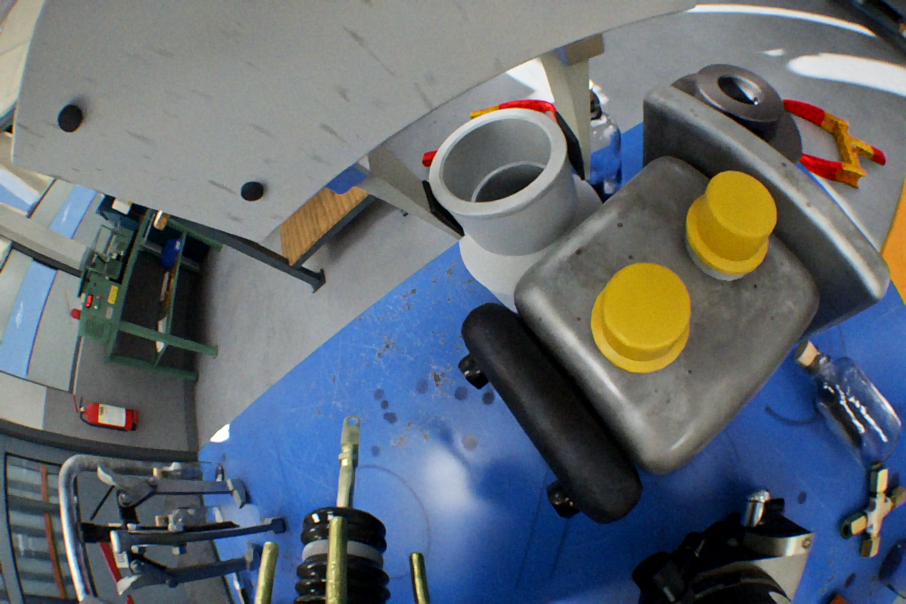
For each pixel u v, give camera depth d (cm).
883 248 11.6
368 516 12.2
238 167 5.7
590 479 7.4
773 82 71.2
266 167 6.1
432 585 18.1
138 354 168.3
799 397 11.4
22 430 53.3
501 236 13.4
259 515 27.9
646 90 101.8
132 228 193.5
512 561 16.6
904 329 6.5
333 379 27.7
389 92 5.4
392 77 5.1
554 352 9.5
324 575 8.9
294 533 25.0
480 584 16.9
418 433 22.4
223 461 33.7
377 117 6.0
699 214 6.7
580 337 8.8
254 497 29.0
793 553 6.1
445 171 13.9
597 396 8.3
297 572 9.4
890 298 7.8
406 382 24.1
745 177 5.4
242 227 7.6
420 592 10.3
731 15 85.2
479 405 21.0
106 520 87.8
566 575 14.9
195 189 5.6
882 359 7.7
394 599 18.8
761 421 12.4
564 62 6.6
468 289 24.0
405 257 131.1
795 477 10.0
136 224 193.8
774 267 6.3
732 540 9.3
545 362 9.3
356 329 28.0
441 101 6.0
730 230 5.5
